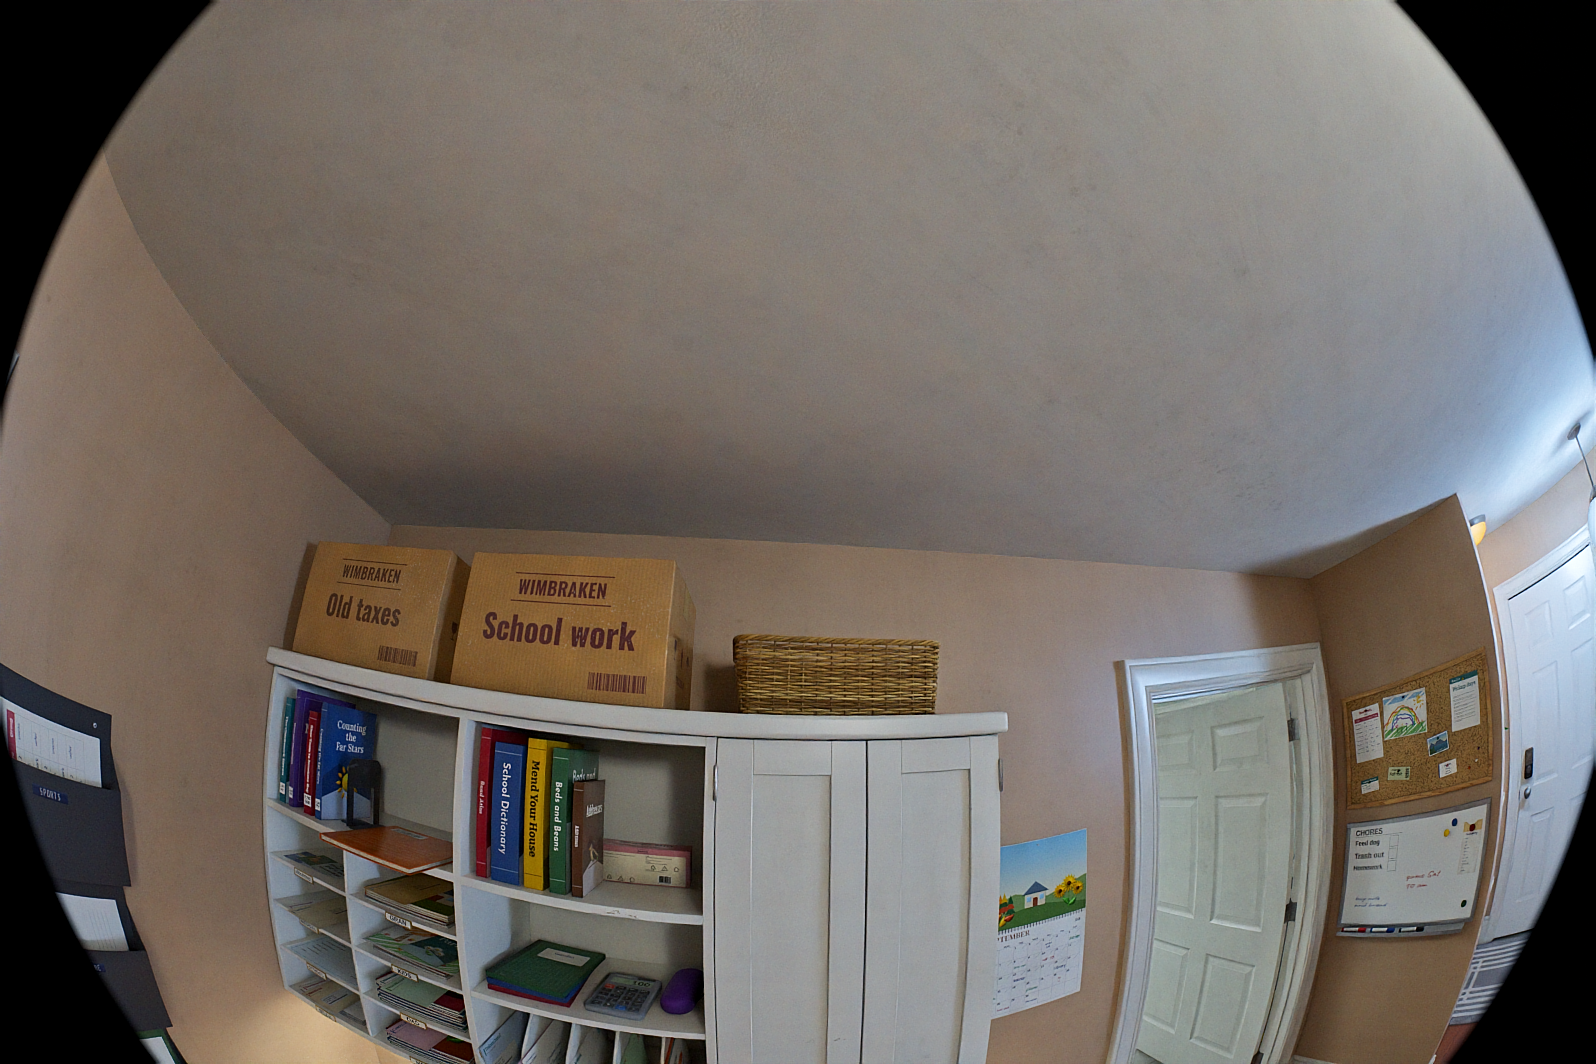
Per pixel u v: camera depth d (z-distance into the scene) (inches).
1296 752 48.02
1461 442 16.94
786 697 30.07
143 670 10.13
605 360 23.96
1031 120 11.60
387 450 29.46
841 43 9.81
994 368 24.32
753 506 39.52
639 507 39.58
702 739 27.72
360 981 16.69
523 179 13.55
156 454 11.17
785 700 30.18
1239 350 19.49
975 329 21.88
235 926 11.59
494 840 24.16
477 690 25.75
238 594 20.40
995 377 24.97
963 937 24.70
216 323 13.09
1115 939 34.08
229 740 17.70
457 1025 17.92
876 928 24.41
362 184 10.99
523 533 43.17
